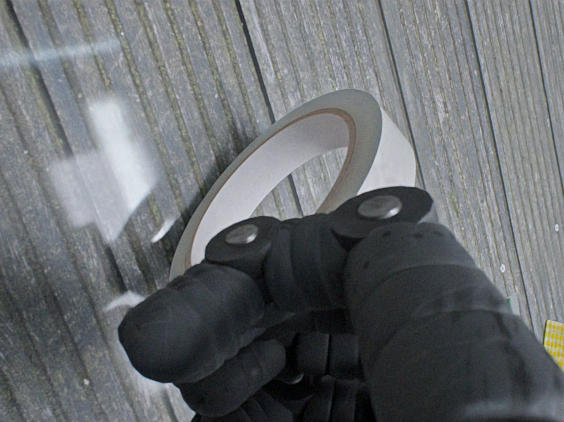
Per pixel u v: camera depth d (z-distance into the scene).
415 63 0.287
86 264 0.173
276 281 0.059
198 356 0.056
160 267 0.189
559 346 0.396
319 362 0.087
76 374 0.170
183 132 0.196
